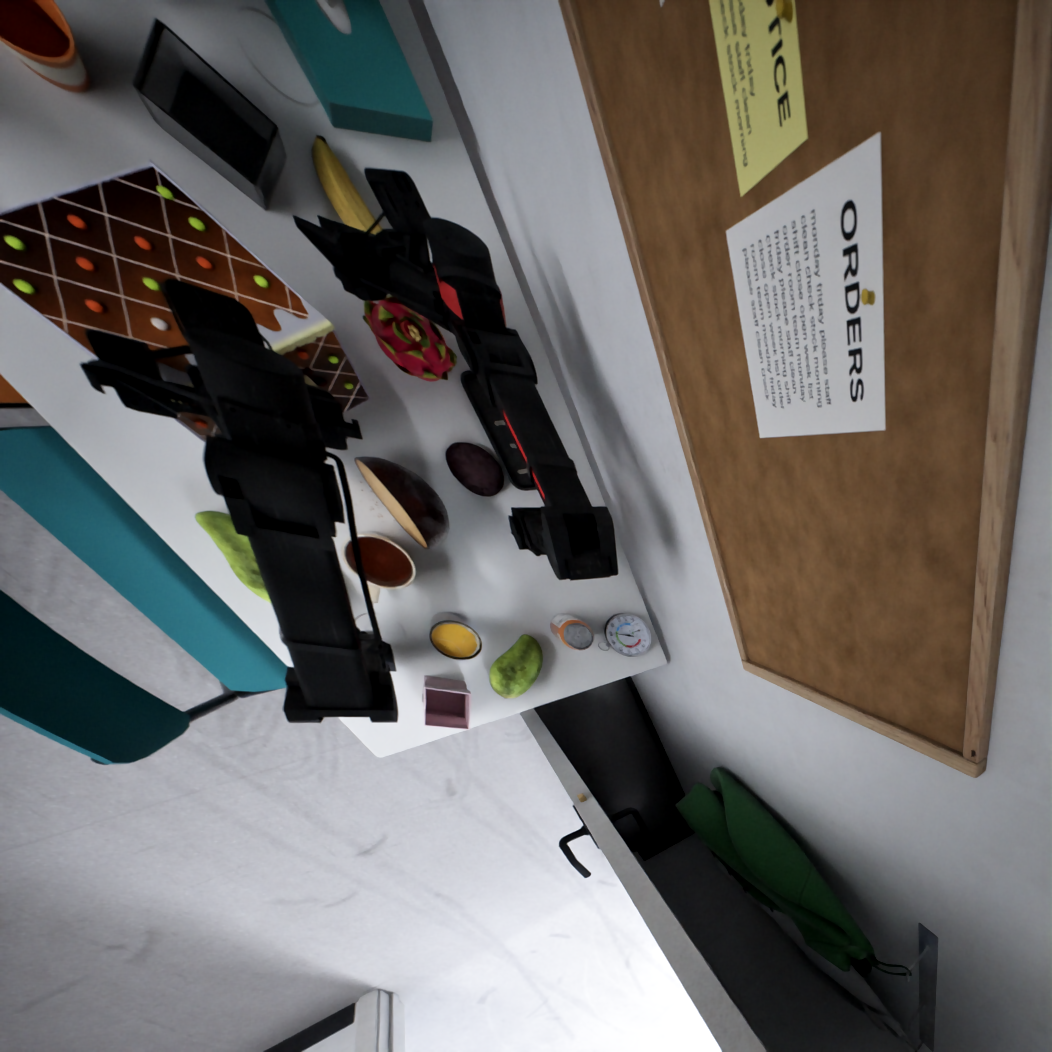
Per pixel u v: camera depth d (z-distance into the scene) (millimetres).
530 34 473
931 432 346
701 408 546
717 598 802
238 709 1149
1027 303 261
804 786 930
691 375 529
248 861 1273
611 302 601
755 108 325
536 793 1722
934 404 333
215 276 463
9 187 474
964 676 441
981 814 546
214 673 855
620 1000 2459
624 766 1918
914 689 506
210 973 1315
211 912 1265
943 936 787
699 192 397
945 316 300
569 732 1712
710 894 1878
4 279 408
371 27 542
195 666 1078
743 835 1023
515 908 1851
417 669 846
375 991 1618
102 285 432
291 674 512
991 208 255
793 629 636
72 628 953
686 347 511
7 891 1030
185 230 456
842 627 549
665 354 540
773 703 843
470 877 1686
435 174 643
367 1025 1512
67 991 1149
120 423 564
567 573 666
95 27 471
